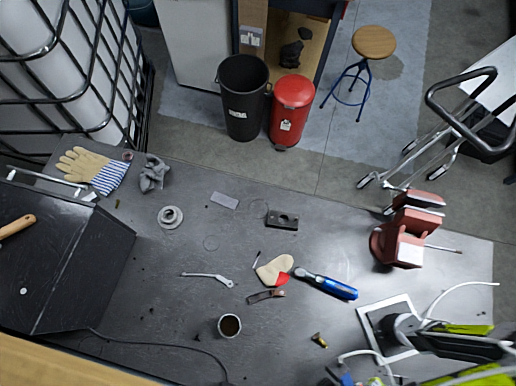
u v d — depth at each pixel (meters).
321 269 0.809
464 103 1.003
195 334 0.751
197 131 2.030
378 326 0.733
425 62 2.255
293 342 0.746
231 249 0.825
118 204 0.868
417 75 2.211
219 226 0.848
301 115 1.670
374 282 0.798
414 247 0.719
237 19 1.468
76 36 1.177
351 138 2.020
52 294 0.531
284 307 0.774
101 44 1.389
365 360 0.734
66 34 1.109
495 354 0.426
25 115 1.300
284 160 1.959
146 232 0.840
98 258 0.650
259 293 0.767
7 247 0.555
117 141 1.589
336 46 2.303
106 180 0.871
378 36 1.599
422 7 2.456
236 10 1.425
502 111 0.925
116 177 0.872
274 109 1.701
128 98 1.709
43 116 1.283
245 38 1.506
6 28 0.911
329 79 2.192
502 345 0.356
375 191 1.888
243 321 0.762
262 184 0.894
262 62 1.591
